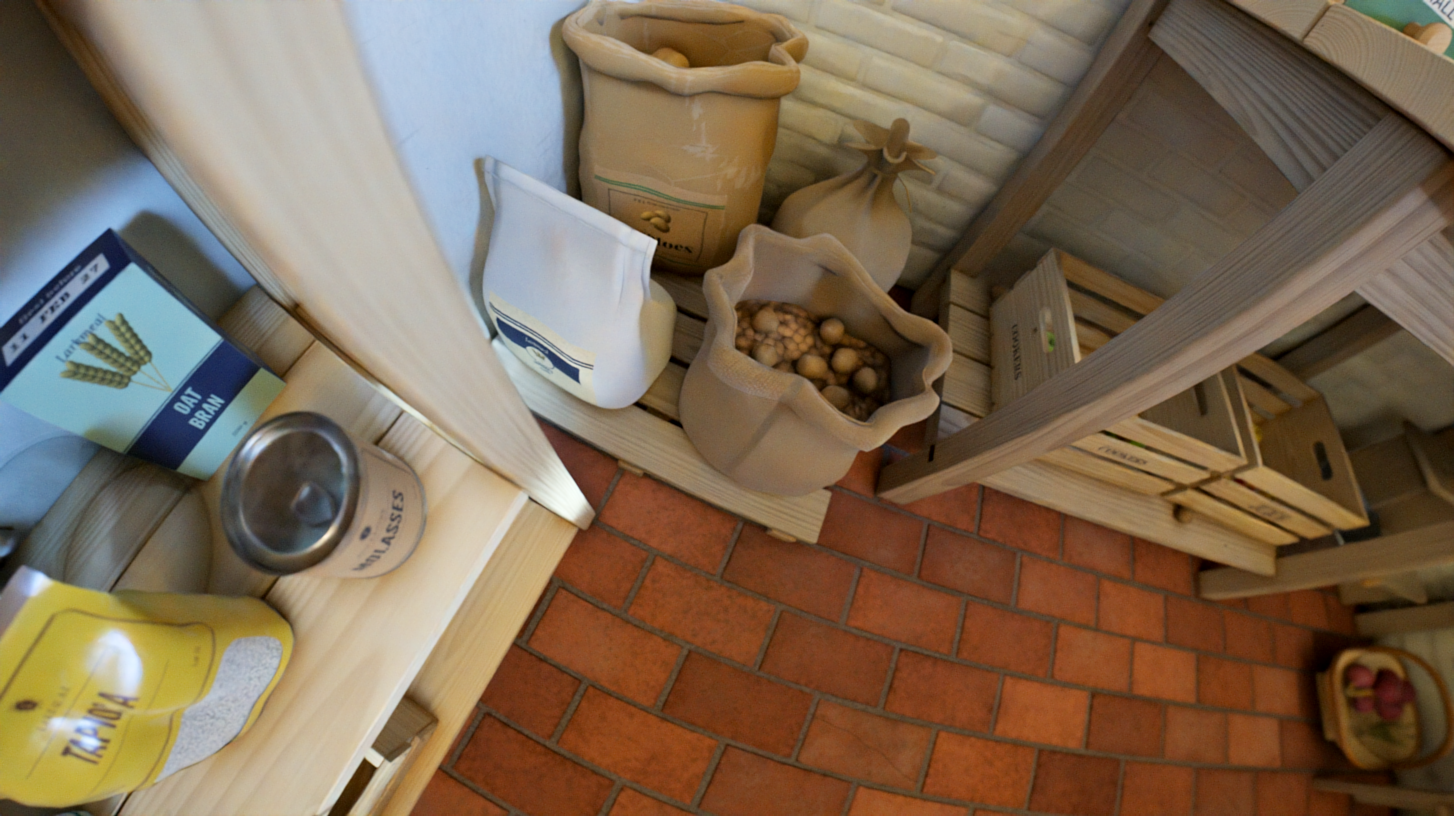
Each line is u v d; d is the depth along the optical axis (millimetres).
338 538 161
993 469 495
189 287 272
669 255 854
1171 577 575
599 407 740
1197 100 467
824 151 886
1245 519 447
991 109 667
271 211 62
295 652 169
